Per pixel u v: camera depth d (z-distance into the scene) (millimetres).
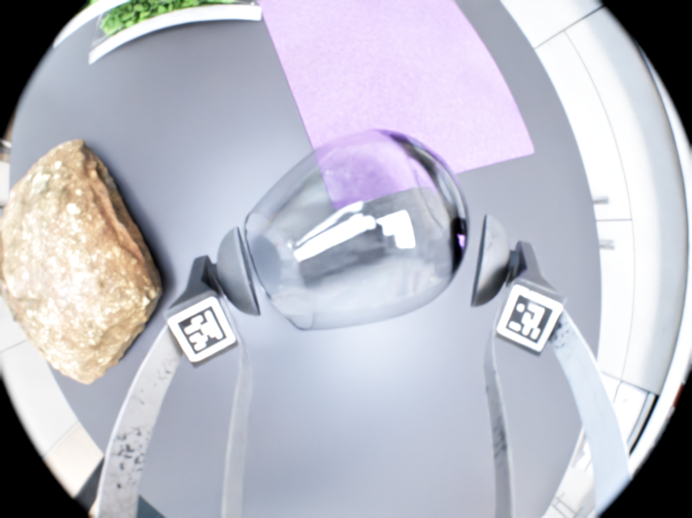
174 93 149
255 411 179
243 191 167
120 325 114
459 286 201
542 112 212
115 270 108
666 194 183
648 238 248
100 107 134
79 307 89
